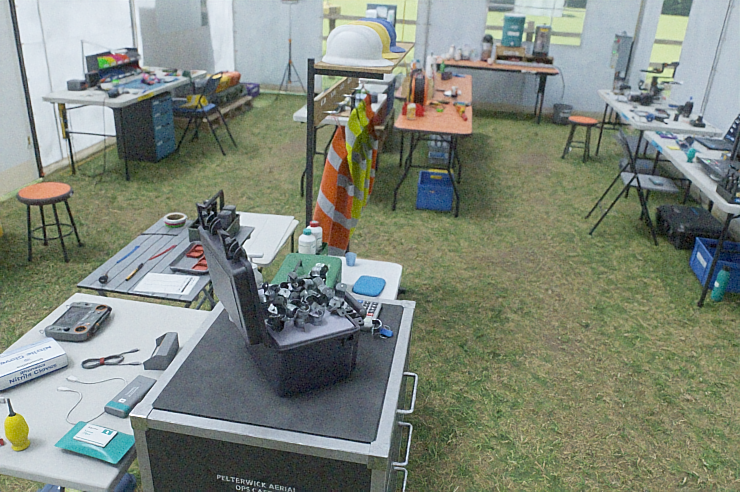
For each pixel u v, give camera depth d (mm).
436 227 4702
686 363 3158
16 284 3530
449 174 4771
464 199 5328
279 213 4799
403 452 2460
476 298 3696
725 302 3768
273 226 3418
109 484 1369
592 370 3063
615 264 4251
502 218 4954
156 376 1737
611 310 3612
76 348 1838
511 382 2940
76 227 4352
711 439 2622
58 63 5240
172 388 1311
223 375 1363
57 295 3463
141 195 5011
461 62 8253
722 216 5136
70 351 1822
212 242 1223
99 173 5473
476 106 9042
